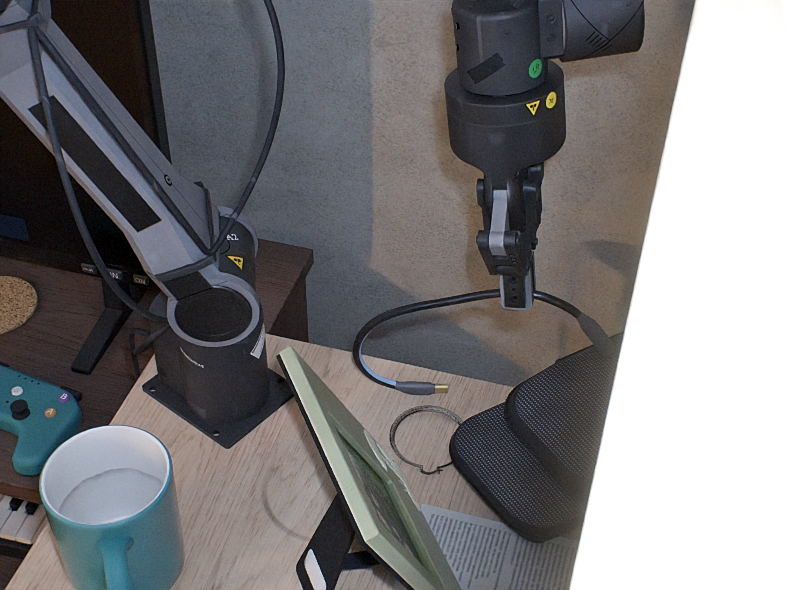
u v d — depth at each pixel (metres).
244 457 0.868
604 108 1.193
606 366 0.857
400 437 0.884
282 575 0.792
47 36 0.691
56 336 1.275
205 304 0.793
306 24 1.229
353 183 1.349
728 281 0.137
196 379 0.861
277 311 1.309
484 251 0.750
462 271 1.388
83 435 0.757
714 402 0.123
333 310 1.491
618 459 0.117
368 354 1.526
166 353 0.885
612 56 1.153
